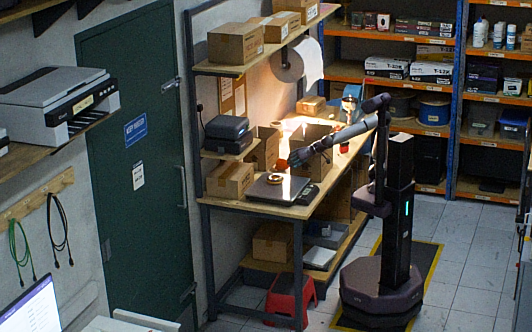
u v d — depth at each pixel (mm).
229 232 5008
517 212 5679
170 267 4276
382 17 5946
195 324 4684
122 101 3594
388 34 5937
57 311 2993
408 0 6261
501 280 5128
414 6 6261
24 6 2473
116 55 3492
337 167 4786
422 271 5270
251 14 4884
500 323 4674
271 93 5392
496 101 5800
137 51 3659
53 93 2680
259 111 5226
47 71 2935
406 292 4585
